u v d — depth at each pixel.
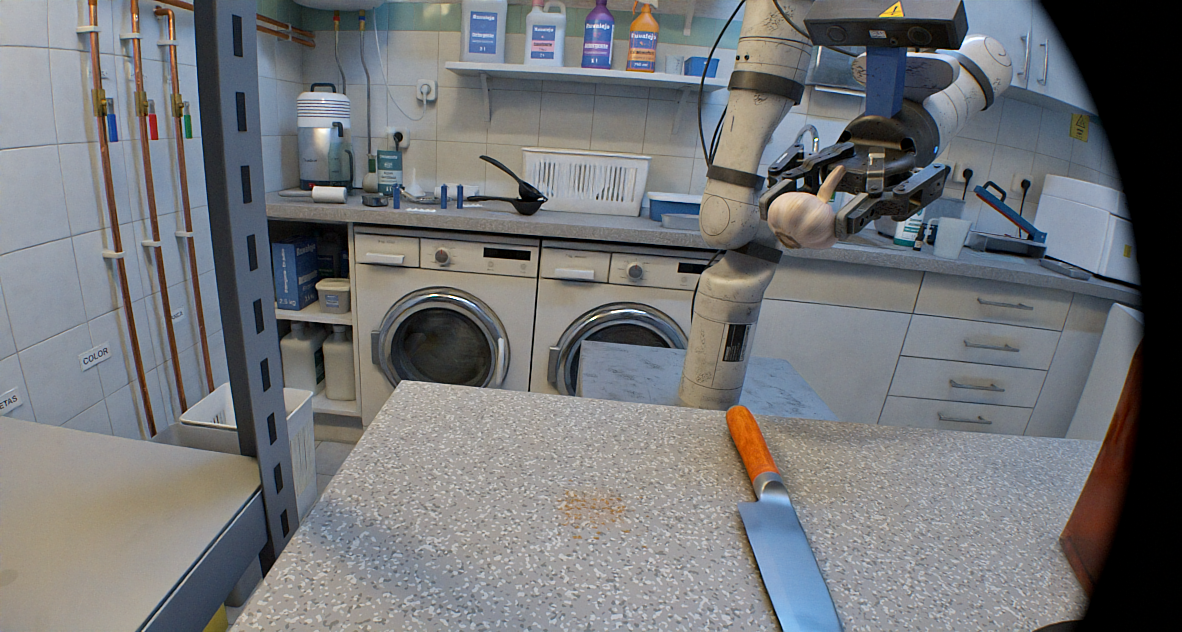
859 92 1.863
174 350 1.474
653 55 1.823
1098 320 1.553
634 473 0.414
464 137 2.144
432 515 0.356
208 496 0.329
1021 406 1.695
